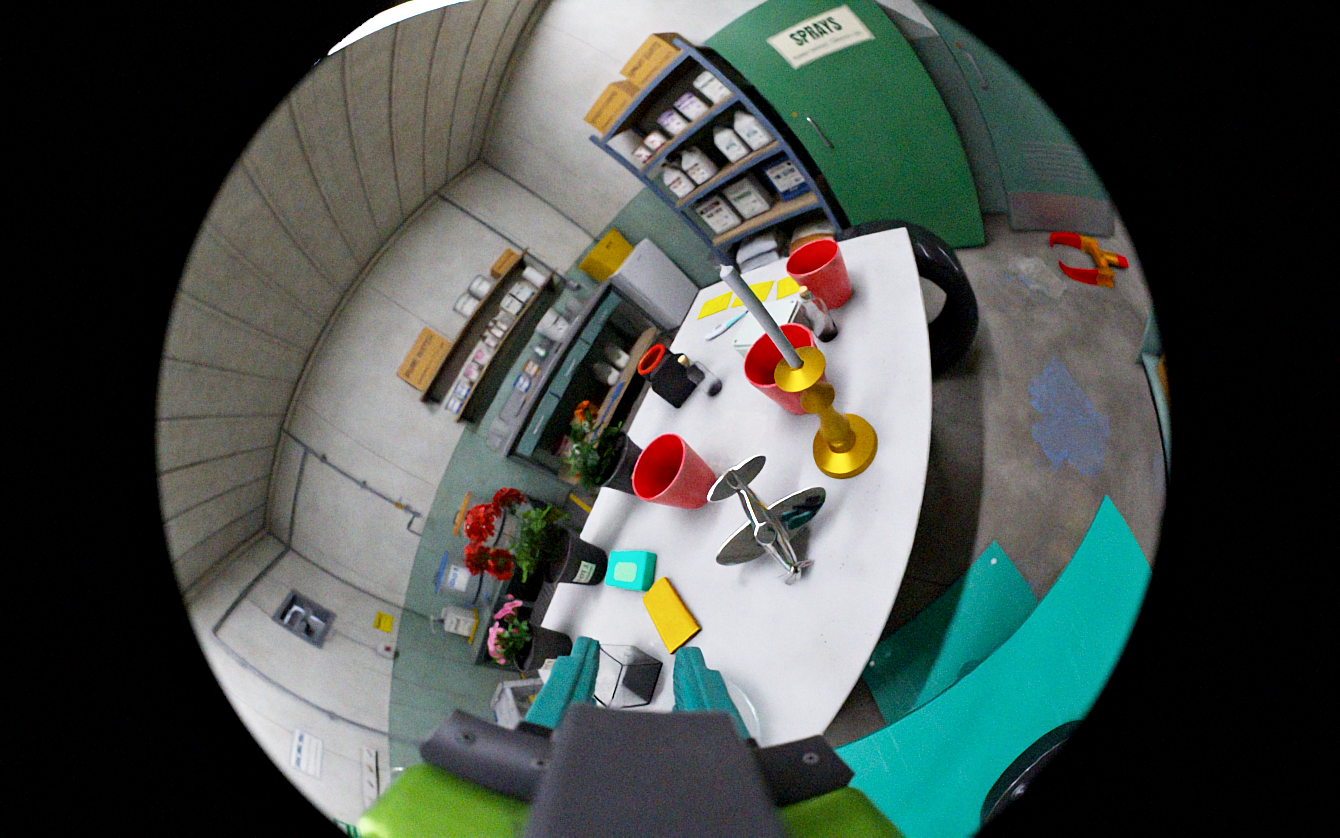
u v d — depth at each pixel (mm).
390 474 1749
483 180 1845
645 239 2396
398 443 1794
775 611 280
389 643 1212
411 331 1775
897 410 278
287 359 828
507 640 452
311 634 640
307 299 807
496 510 431
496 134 1430
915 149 521
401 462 1816
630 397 2825
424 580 1900
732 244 2153
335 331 1281
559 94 1051
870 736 150
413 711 805
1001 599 350
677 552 434
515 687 713
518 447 1940
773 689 224
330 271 918
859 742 153
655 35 436
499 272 2022
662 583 404
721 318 677
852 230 660
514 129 1390
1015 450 486
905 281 320
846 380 353
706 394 576
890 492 249
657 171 1704
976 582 452
